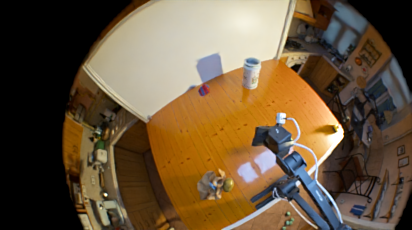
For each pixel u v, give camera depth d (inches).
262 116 32.92
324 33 46.13
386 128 29.64
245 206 26.15
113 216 16.03
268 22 21.41
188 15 11.23
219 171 26.35
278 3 12.64
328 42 51.12
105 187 24.06
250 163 29.22
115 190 24.90
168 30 12.42
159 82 24.91
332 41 46.03
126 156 43.96
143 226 30.38
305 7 17.01
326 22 25.46
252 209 25.91
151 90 25.04
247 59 27.27
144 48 12.35
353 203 34.95
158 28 10.07
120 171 34.53
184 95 35.33
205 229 23.96
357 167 45.08
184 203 25.89
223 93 35.23
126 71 13.29
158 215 47.39
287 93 35.74
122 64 10.62
